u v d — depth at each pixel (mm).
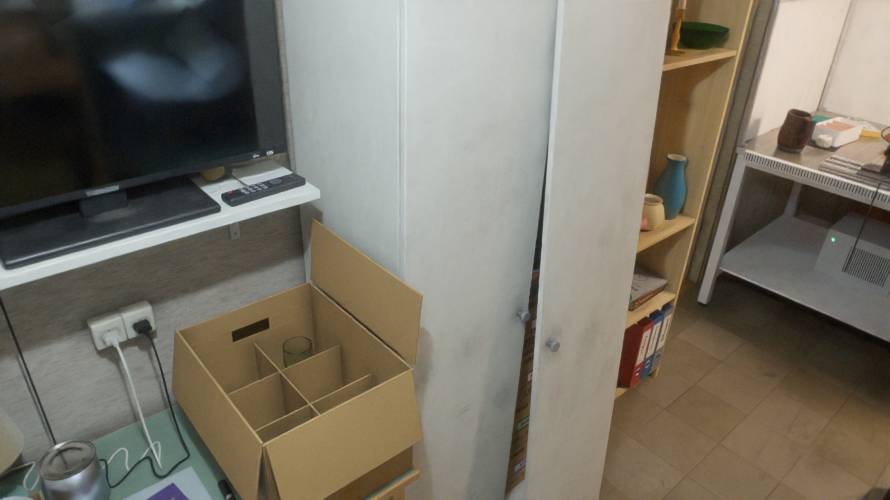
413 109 1054
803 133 2744
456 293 1337
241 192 1191
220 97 1136
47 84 944
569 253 1477
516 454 2006
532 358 1817
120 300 1290
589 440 1913
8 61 898
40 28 908
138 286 1305
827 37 3166
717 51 2010
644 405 2592
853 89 3340
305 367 1361
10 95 917
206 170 1253
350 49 1112
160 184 1209
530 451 1687
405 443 1202
